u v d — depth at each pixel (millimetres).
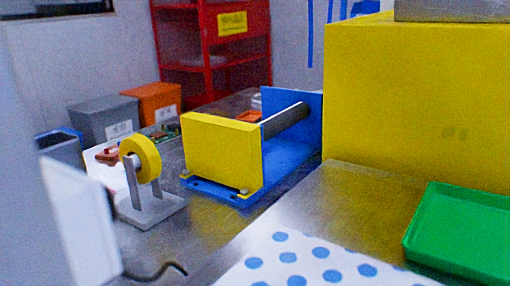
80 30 2591
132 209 692
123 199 727
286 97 945
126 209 692
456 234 528
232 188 762
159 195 718
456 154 658
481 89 602
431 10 657
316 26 3222
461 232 532
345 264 482
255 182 713
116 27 2811
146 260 581
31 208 233
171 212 696
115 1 2763
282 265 485
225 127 696
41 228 241
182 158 934
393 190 651
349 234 542
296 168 845
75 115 2486
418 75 651
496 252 490
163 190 786
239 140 686
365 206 608
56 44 2476
